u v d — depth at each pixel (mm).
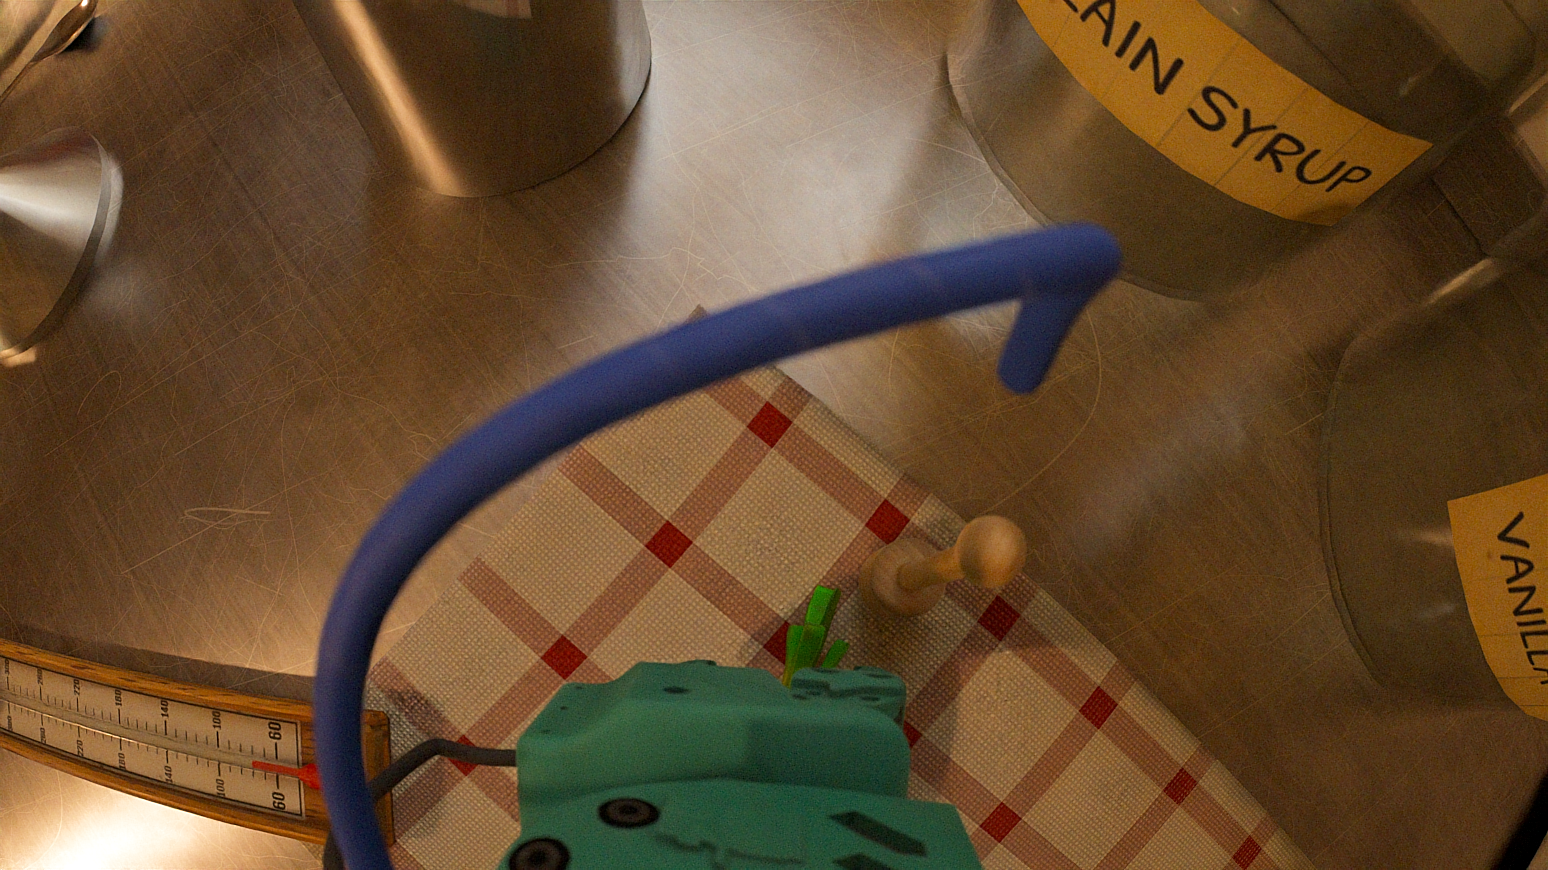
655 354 59
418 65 201
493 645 240
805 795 121
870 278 58
